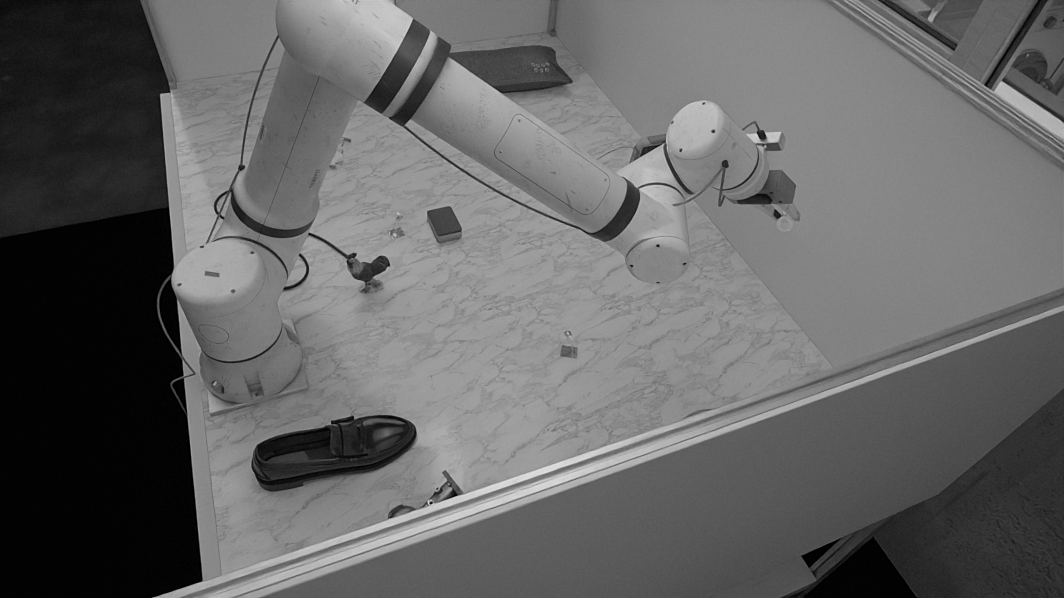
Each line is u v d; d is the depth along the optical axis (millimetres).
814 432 695
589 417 1377
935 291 1213
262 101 2043
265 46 2108
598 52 2173
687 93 1777
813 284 1504
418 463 1284
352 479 1253
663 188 1085
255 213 1218
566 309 1568
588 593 823
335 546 507
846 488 949
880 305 1340
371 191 1799
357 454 1233
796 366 1501
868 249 1335
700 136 1035
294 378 1378
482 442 1323
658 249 1013
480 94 895
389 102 863
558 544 642
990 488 1585
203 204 1722
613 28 2050
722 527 837
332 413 1343
